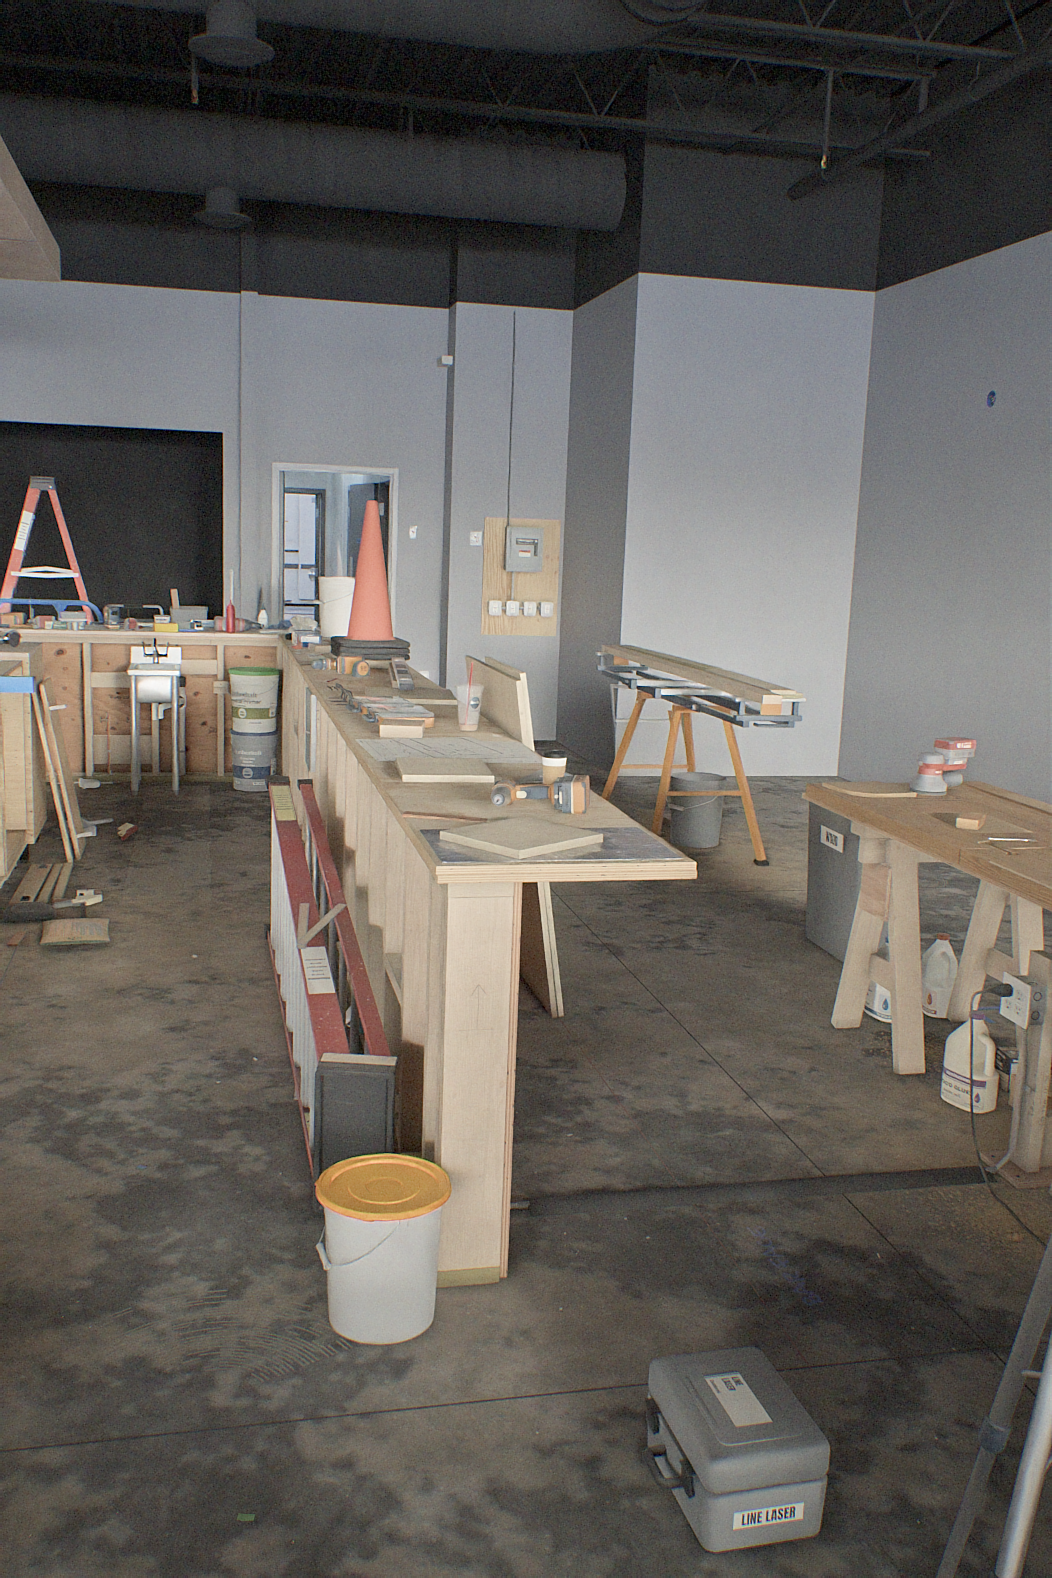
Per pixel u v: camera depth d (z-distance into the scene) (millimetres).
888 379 9239
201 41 5460
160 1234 3194
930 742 8723
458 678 10986
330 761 5635
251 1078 4118
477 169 8423
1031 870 3540
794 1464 2252
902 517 9061
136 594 12487
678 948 5601
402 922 3857
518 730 4566
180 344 10410
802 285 9301
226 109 9362
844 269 9345
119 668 8748
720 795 7104
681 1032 4640
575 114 8191
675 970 5311
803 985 5187
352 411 10772
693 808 7423
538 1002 4887
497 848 2919
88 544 12320
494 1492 2374
